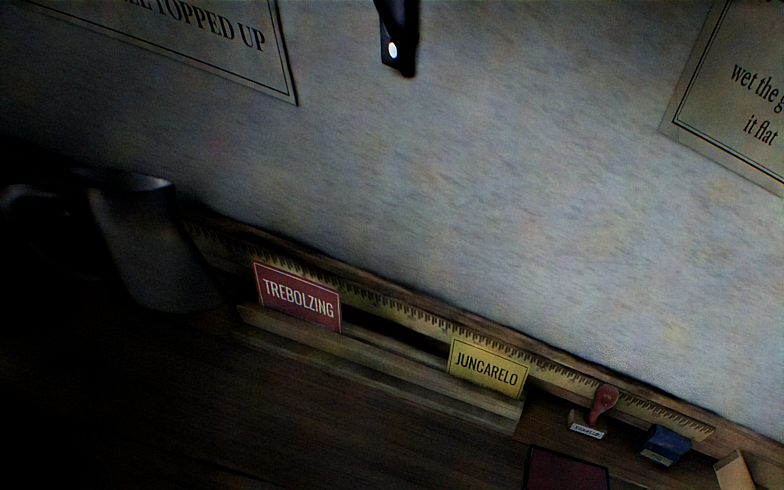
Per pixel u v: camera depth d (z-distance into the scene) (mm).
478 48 206
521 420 357
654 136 227
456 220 298
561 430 371
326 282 332
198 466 202
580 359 373
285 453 230
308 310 294
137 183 240
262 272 274
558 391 411
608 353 388
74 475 173
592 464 330
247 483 206
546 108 225
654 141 229
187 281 272
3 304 224
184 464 199
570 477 307
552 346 370
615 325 356
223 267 346
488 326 350
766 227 258
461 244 315
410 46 210
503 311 368
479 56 209
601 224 279
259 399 253
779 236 261
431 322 351
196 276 277
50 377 203
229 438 222
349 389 296
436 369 326
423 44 208
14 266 233
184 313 285
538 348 362
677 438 362
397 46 207
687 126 218
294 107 246
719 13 176
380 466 252
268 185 298
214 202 319
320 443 246
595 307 344
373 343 312
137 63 234
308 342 293
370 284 333
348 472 238
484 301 362
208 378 248
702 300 316
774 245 267
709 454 455
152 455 196
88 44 227
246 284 347
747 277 291
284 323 281
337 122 251
